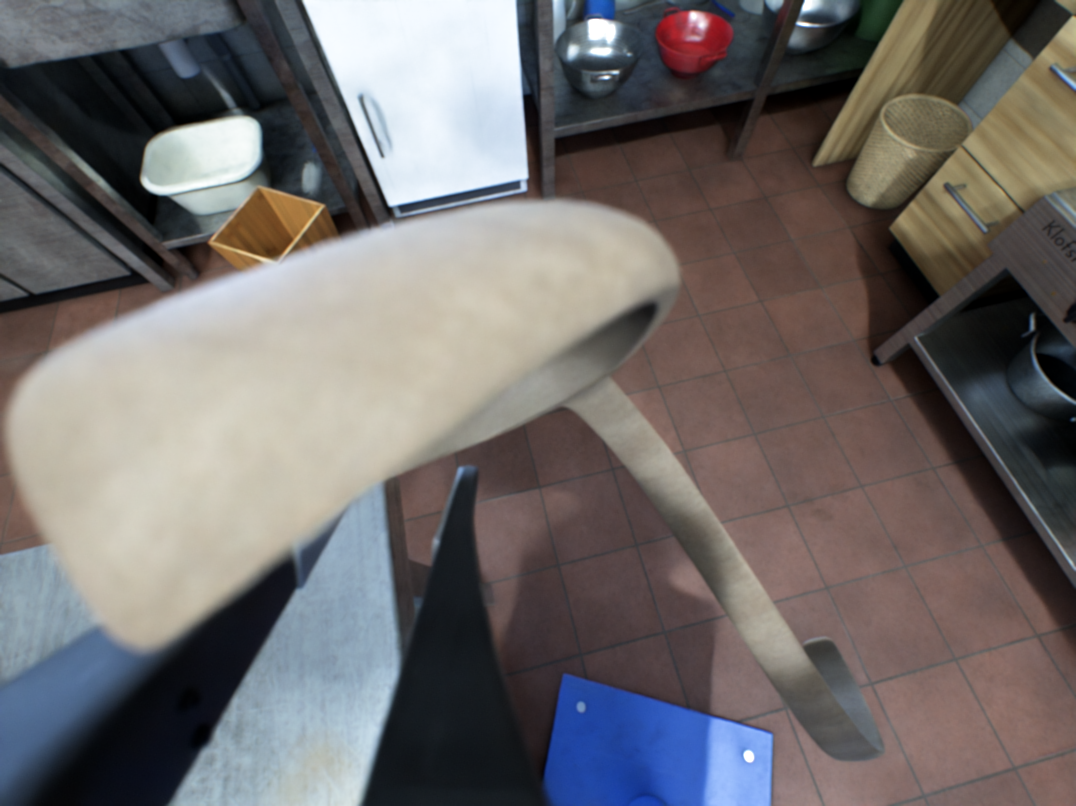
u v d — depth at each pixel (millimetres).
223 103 1631
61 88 1299
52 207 1216
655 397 1285
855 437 1216
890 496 1150
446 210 1608
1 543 1189
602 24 1406
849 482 1168
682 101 1414
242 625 69
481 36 1128
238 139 1445
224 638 65
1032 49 1311
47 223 1216
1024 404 1061
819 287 1415
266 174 1429
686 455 1214
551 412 1279
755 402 1267
